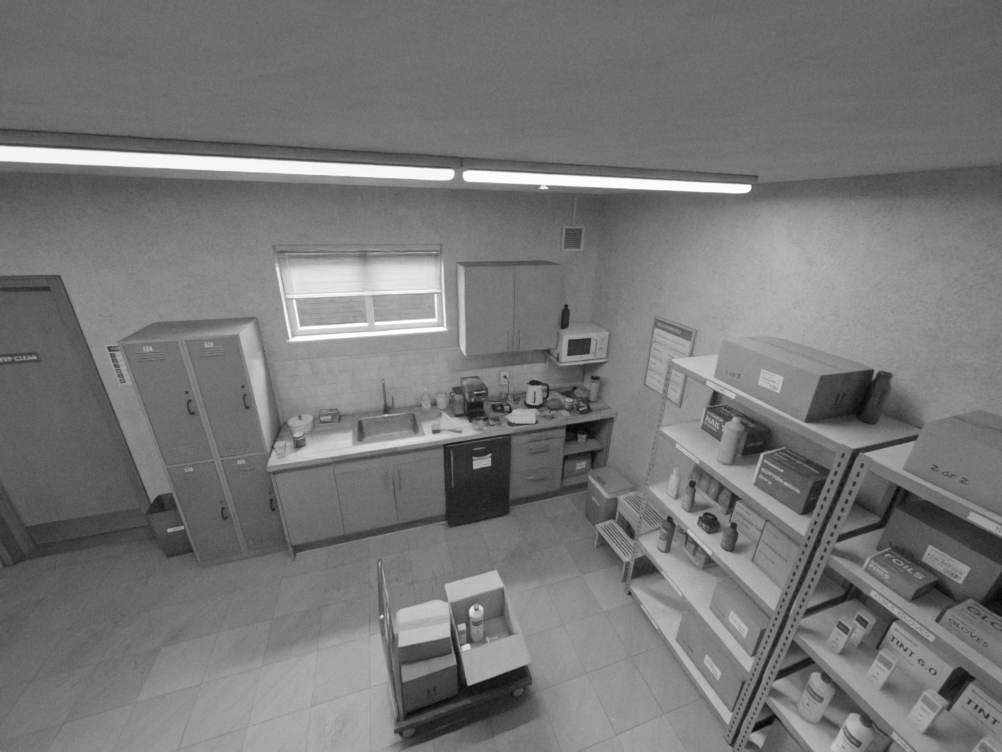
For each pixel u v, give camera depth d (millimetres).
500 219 3116
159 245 2506
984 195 1272
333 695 2165
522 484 3429
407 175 1247
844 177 1637
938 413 1430
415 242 2980
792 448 1963
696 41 403
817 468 1648
